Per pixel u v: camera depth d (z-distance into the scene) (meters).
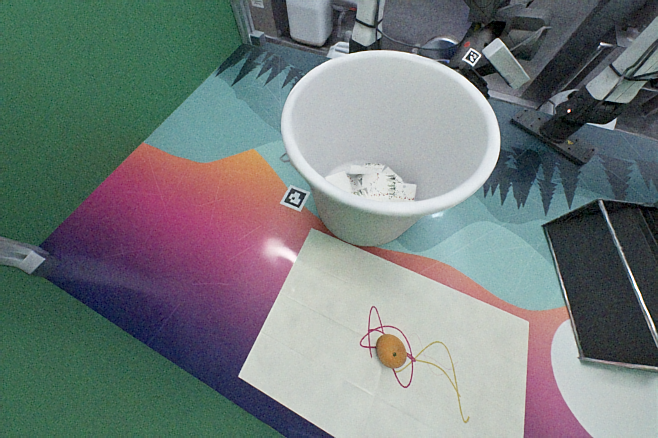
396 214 0.276
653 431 0.382
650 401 0.399
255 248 0.539
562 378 0.416
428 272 0.505
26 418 0.210
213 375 0.432
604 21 1.979
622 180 0.594
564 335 0.446
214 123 0.722
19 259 0.501
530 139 0.661
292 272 0.512
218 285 0.504
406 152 0.543
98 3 0.503
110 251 0.545
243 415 0.390
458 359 0.433
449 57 1.510
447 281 0.495
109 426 0.244
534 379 0.417
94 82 0.544
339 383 0.421
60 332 0.358
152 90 0.668
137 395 0.310
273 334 0.459
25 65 0.442
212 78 0.820
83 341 0.365
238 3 0.789
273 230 0.558
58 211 0.567
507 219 0.555
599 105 0.500
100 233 0.566
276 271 0.514
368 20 0.590
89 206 0.601
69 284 0.513
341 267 0.514
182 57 0.714
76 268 0.529
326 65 0.400
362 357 0.438
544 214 0.558
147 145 0.689
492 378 0.419
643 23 1.280
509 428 0.388
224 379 0.429
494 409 0.400
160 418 0.291
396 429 0.391
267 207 0.586
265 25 1.949
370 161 0.628
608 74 0.503
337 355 0.441
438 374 0.424
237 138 0.692
